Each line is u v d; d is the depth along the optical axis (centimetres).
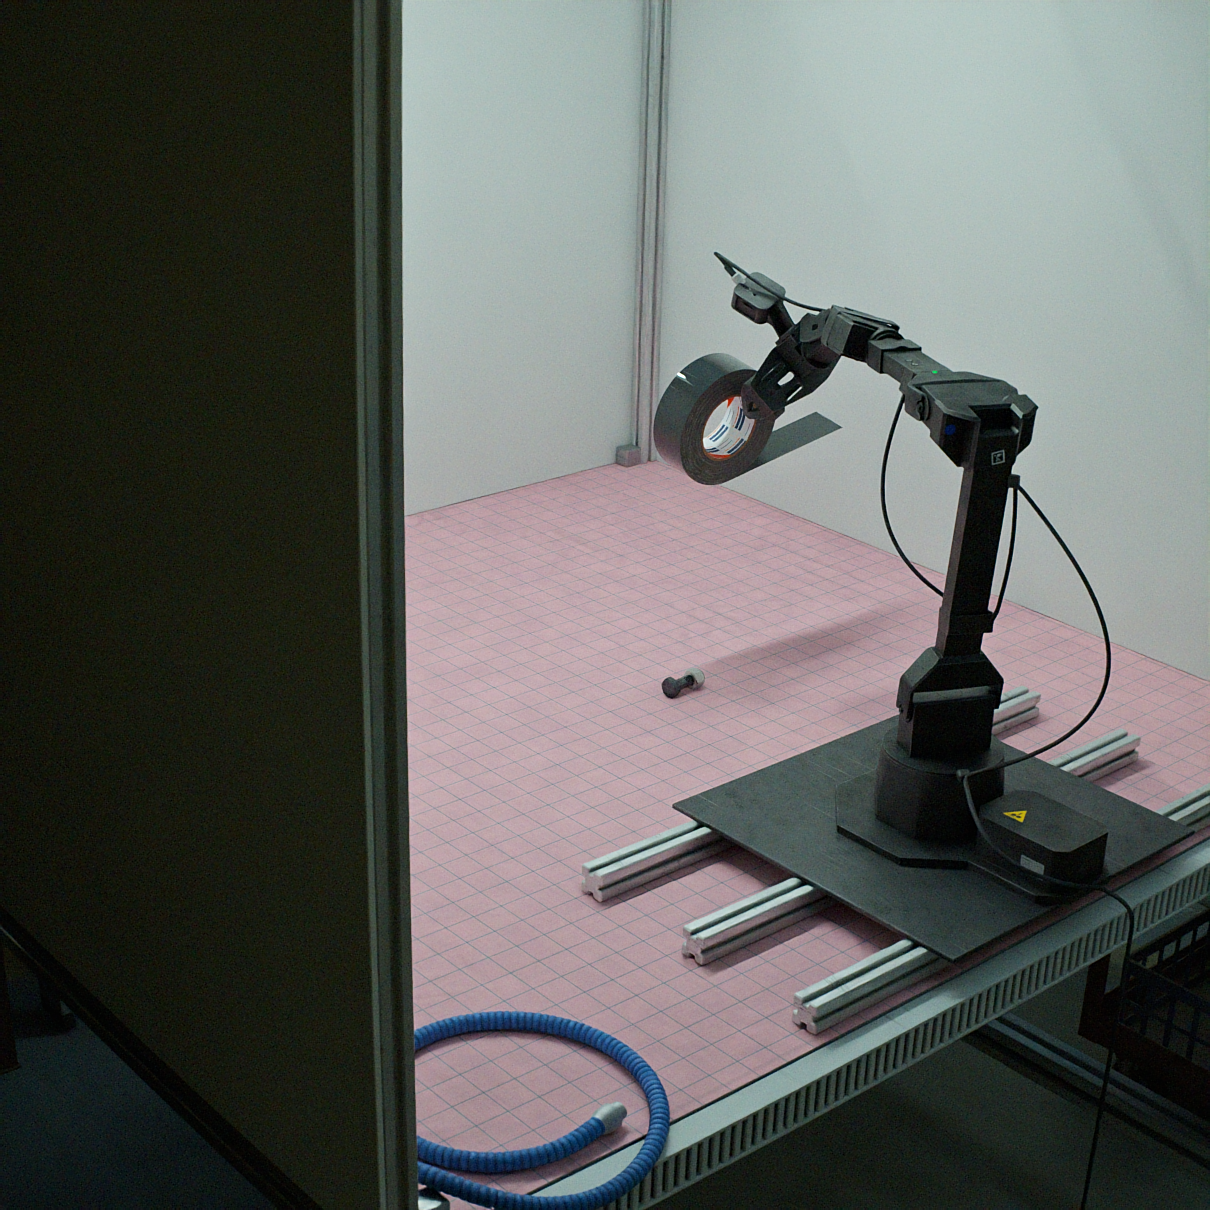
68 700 170.3
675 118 300.6
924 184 267.4
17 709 179.8
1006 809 200.6
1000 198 258.3
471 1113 168.6
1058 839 195.2
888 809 206.1
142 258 142.5
